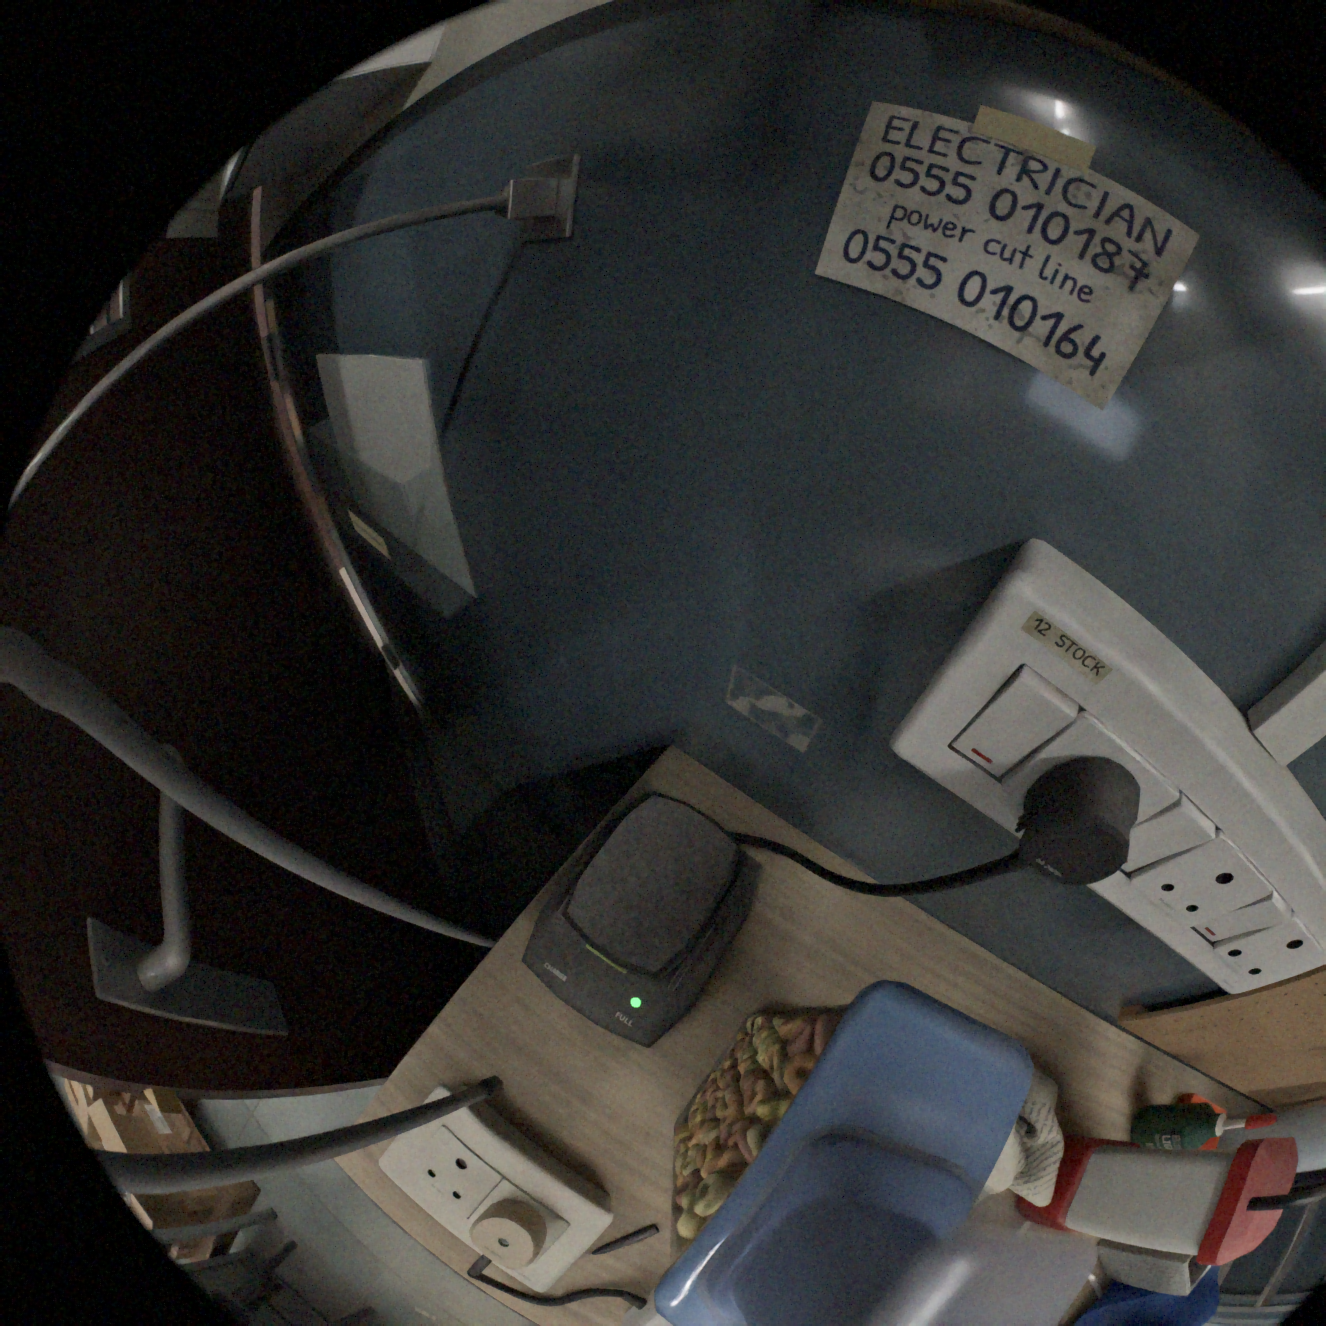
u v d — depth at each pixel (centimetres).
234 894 19.3
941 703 14.6
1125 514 10.5
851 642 20.8
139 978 6.4
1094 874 11.8
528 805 109.4
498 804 115.2
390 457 31.6
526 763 76.6
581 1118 22.3
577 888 22.0
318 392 31.6
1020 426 10.8
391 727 87.0
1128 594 12.1
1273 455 6.0
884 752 24.6
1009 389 10.1
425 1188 14.4
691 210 9.4
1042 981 31.9
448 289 15.4
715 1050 26.4
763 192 8.2
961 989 30.9
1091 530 11.6
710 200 8.9
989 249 7.1
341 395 28.7
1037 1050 28.7
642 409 17.3
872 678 21.6
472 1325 35.4
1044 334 8.2
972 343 9.7
